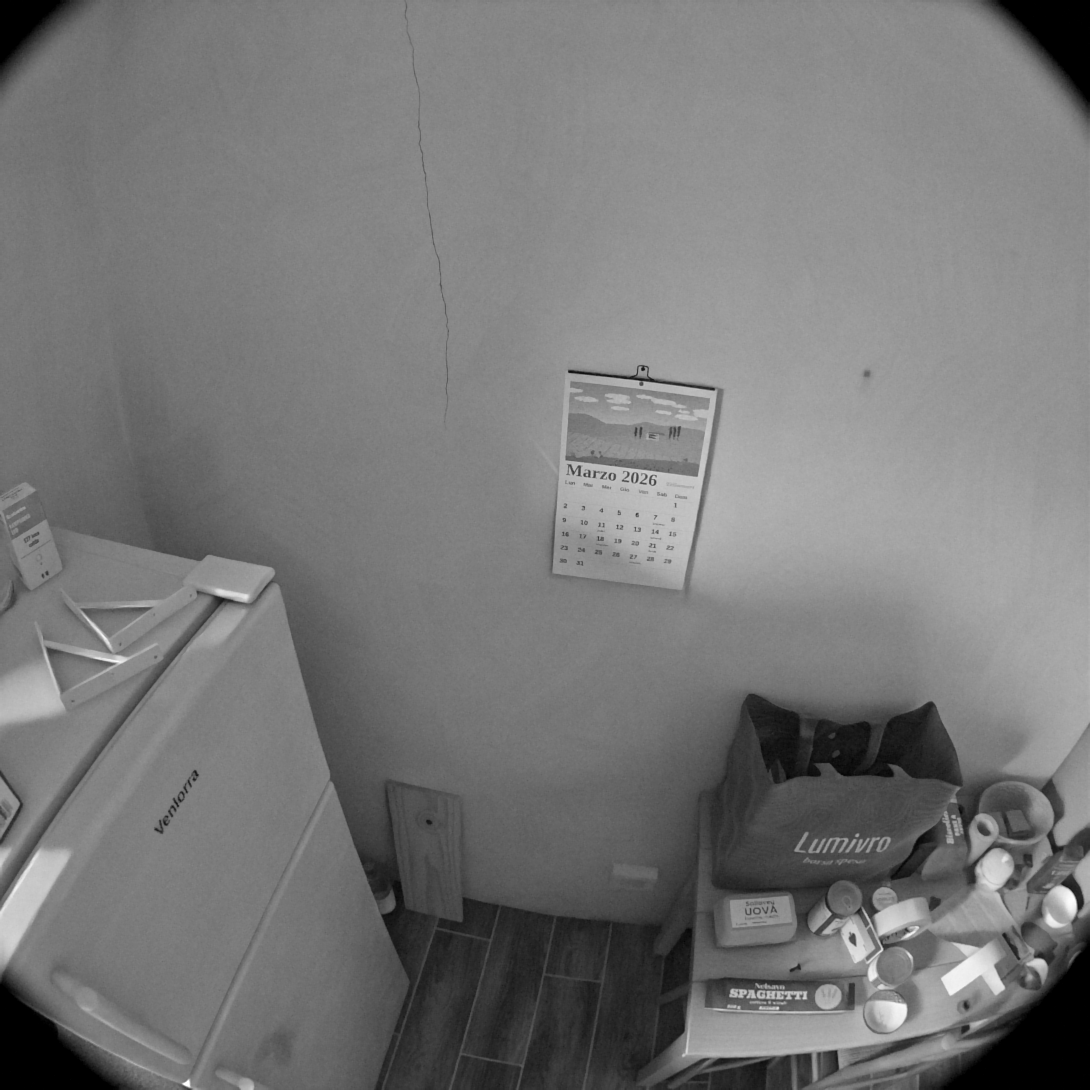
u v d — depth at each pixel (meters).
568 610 1.057
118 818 0.391
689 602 1.003
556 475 0.936
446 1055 1.216
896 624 0.948
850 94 0.578
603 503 0.932
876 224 0.661
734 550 0.940
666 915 1.563
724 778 1.202
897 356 0.740
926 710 0.988
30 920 0.271
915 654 0.967
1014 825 0.993
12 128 0.555
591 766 1.246
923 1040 0.813
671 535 0.937
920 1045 0.612
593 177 0.712
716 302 0.766
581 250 0.766
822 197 0.663
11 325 0.706
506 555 1.025
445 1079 1.147
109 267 0.883
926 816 0.835
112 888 0.368
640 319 0.798
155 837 0.439
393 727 1.308
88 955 0.316
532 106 0.674
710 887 1.015
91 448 0.965
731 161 0.666
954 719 1.026
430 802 1.394
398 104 0.694
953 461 0.794
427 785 1.395
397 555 1.061
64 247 0.779
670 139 0.667
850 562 0.912
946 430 0.774
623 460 0.892
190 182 0.789
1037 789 1.096
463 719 1.245
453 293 0.828
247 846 0.605
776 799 0.862
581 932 1.596
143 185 0.799
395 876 1.710
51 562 0.626
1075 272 0.590
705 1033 0.747
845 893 0.870
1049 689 0.946
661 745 1.177
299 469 1.018
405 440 0.956
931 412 0.767
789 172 0.656
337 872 0.878
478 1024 1.312
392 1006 1.214
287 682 0.703
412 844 1.481
